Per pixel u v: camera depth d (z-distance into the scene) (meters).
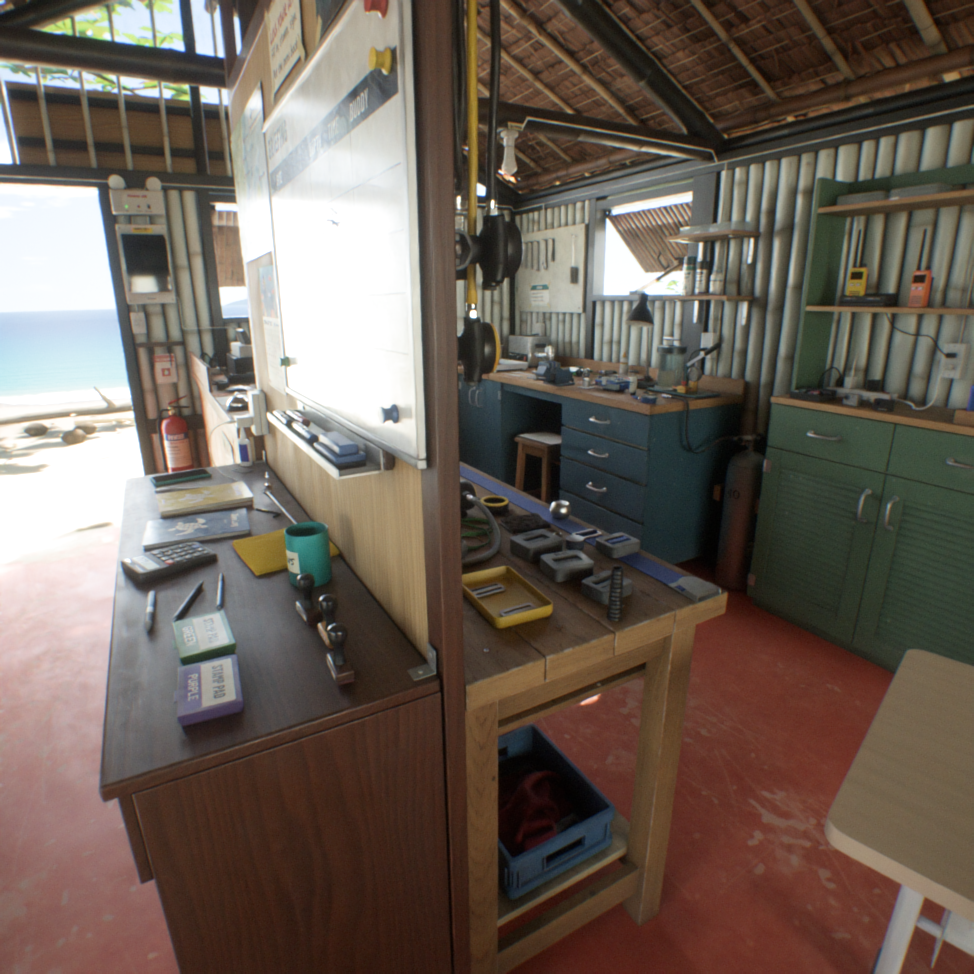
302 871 0.736
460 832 0.854
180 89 7.438
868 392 2.235
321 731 0.700
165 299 3.306
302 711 0.705
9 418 7.903
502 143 3.855
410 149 0.597
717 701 2.002
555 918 1.133
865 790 0.696
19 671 2.180
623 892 1.228
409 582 0.828
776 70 2.400
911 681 0.896
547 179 3.957
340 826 0.748
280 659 0.810
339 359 0.925
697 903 1.314
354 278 0.806
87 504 4.058
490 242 0.745
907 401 2.135
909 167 2.083
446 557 0.720
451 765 0.811
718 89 2.645
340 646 0.761
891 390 2.257
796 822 1.518
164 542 1.188
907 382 2.223
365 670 0.785
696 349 3.052
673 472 2.730
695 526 2.908
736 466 2.647
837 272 2.332
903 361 2.208
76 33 2.893
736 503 2.672
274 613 0.931
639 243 3.604
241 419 1.657
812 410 2.205
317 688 0.748
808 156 2.393
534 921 1.128
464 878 0.884
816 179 2.386
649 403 2.588
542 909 1.309
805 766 1.705
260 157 1.263
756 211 2.649
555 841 1.159
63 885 1.356
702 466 2.822
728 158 2.707
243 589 1.009
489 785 0.916
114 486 4.462
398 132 0.614
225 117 3.332
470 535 1.307
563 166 3.899
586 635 0.918
